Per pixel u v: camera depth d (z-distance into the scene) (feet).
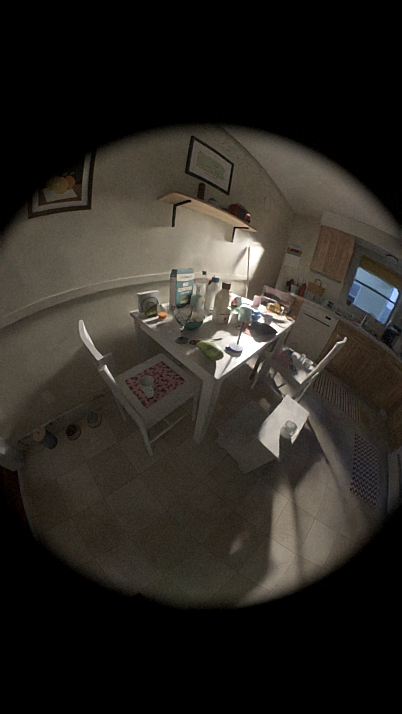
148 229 2.161
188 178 1.735
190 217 2.512
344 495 2.118
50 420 2.520
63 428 2.865
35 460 1.926
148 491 2.359
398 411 3.181
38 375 1.974
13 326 1.242
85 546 1.062
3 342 1.160
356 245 3.676
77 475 2.154
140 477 2.554
